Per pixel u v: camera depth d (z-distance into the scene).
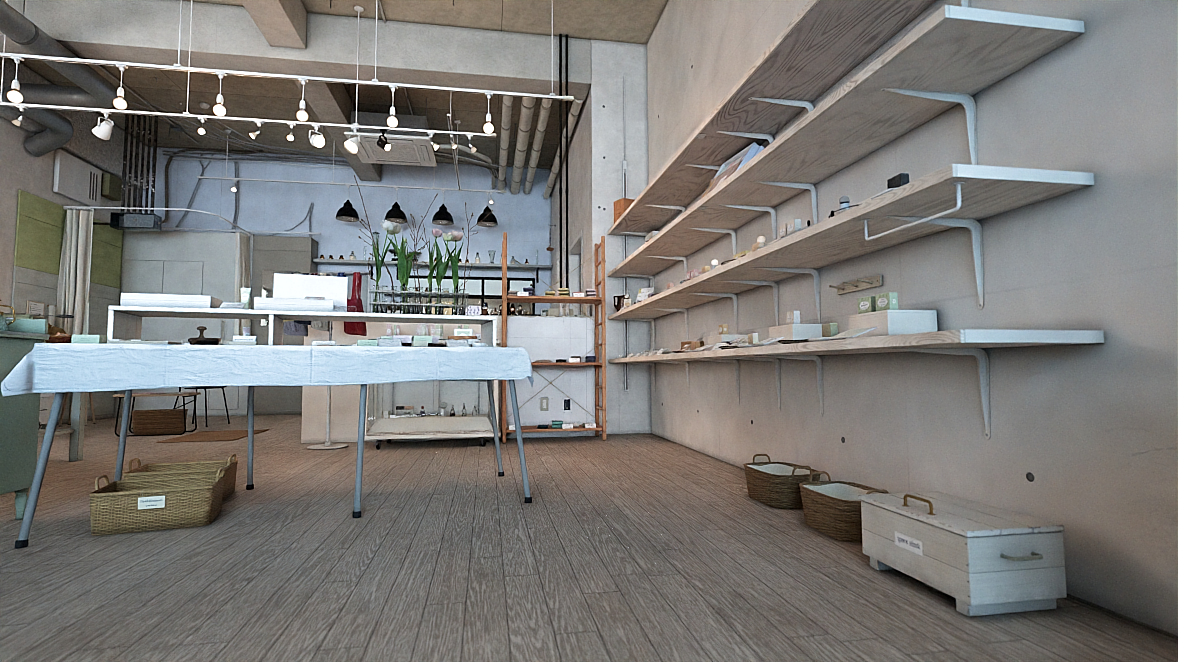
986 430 1.827
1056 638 1.327
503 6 5.197
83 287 6.794
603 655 1.259
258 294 8.200
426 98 6.928
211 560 1.902
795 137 2.227
